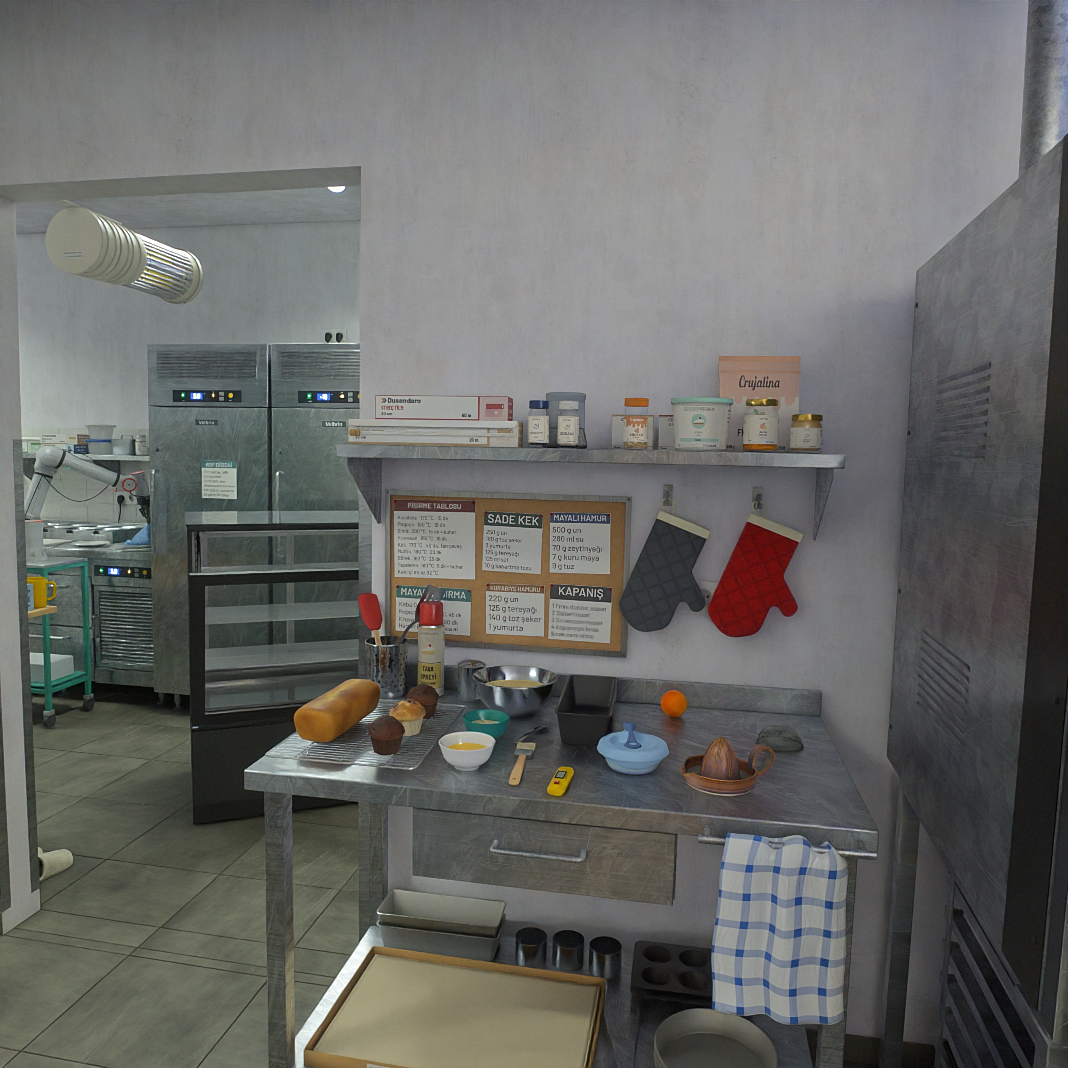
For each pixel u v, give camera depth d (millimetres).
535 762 1635
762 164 1901
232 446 4351
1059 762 969
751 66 1887
